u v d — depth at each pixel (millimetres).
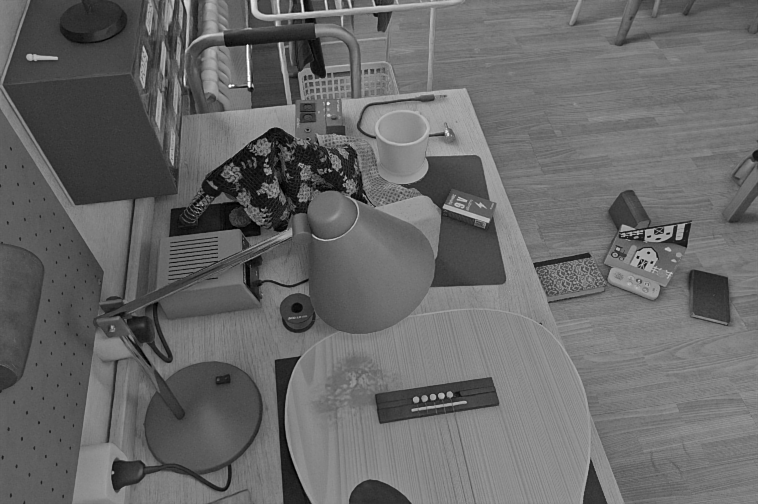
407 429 755
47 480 587
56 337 645
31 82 636
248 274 962
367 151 1129
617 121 2578
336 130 1185
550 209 2279
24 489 544
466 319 850
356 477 719
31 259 470
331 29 1207
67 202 777
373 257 568
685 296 2051
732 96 2683
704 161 2438
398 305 595
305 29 1196
